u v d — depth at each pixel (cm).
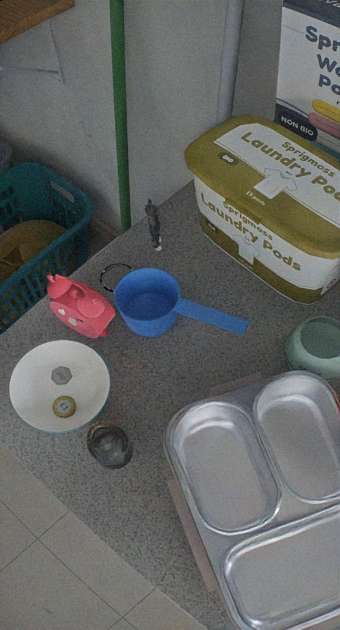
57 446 51.7
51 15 93.2
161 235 63.0
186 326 57.2
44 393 53.7
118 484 49.6
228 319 52.4
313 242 47.3
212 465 49.2
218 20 75.5
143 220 64.3
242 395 47.8
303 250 48.8
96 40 101.1
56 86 127.6
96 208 168.7
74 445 51.7
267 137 54.1
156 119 109.2
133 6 85.5
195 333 56.8
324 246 47.0
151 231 60.0
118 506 48.6
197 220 63.8
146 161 125.3
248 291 58.8
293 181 50.9
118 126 102.7
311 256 48.8
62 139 148.7
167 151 115.7
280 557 44.5
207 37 80.2
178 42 85.8
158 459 50.6
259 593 43.0
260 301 58.2
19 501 136.9
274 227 48.6
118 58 89.1
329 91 54.3
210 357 55.4
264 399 50.1
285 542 45.2
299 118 60.7
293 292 56.1
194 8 76.6
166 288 57.4
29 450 51.6
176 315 55.7
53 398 53.4
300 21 49.0
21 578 126.4
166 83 97.4
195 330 56.9
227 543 41.6
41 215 178.3
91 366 54.3
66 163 159.4
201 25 78.8
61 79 121.5
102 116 123.6
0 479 140.0
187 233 63.0
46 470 50.5
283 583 43.3
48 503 136.4
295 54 53.2
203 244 62.1
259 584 43.4
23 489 138.5
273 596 42.8
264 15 68.6
